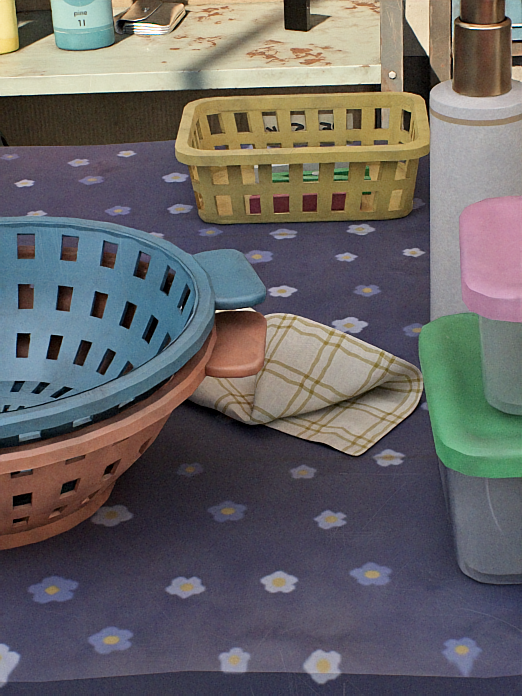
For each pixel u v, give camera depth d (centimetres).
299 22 235.5
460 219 74.2
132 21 238.4
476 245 71.1
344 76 221.2
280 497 79.5
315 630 69.9
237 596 72.4
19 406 83.3
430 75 253.7
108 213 113.1
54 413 68.1
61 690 68.2
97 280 85.6
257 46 230.3
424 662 67.8
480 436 69.6
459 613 70.5
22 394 84.4
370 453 82.8
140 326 83.3
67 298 87.2
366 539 75.9
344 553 75.0
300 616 70.9
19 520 77.1
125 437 70.7
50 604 72.4
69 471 71.6
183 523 77.8
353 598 71.9
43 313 86.6
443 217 89.4
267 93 258.0
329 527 77.0
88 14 229.7
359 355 86.3
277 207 110.5
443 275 91.0
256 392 85.5
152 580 73.8
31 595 73.1
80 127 261.6
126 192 116.5
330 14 243.4
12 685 68.1
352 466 81.8
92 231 85.7
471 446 68.3
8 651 69.5
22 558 75.8
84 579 74.0
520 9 247.7
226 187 108.8
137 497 80.1
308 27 235.8
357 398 87.7
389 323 95.9
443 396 72.3
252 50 228.7
